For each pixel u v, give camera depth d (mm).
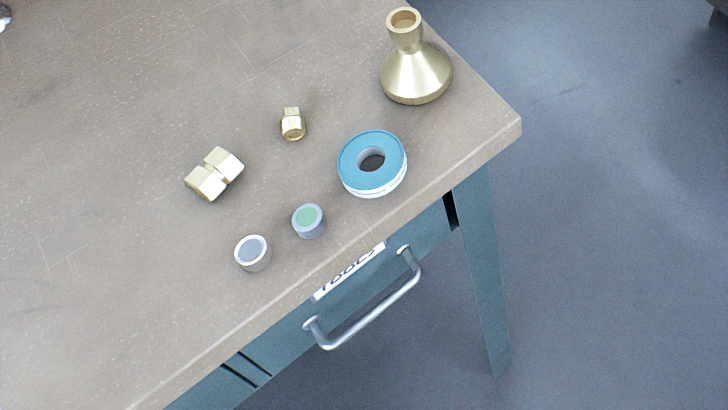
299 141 567
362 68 620
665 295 1348
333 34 648
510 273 1374
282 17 662
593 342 1286
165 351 454
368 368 1250
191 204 527
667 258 1399
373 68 621
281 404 1208
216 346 459
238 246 489
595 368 1255
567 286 1358
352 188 522
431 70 583
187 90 601
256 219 519
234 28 652
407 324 1304
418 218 607
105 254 499
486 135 573
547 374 1247
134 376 444
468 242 730
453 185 571
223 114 584
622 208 1474
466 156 560
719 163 1553
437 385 1232
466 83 610
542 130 1608
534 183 1513
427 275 1369
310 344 605
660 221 1455
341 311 610
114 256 498
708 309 1330
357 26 655
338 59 627
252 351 538
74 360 450
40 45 634
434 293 1345
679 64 1750
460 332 1295
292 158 556
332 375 1242
